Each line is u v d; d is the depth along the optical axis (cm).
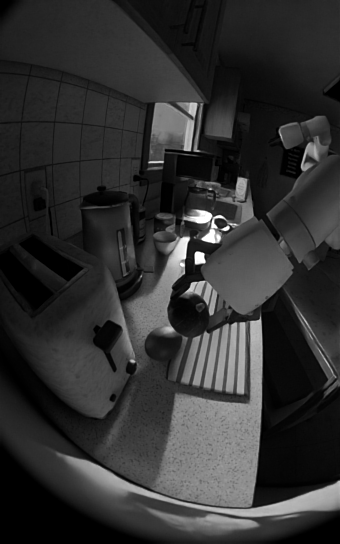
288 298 72.3
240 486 8.4
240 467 11.4
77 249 20.9
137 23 16.2
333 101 178.6
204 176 76.5
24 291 16.5
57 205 37.7
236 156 305.5
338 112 204.2
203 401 21.6
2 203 19.3
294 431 61.4
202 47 40.3
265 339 108.2
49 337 9.1
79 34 13.9
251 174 332.4
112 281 19.8
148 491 6.0
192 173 77.1
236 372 27.1
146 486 6.9
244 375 26.6
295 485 16.3
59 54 16.9
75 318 12.3
